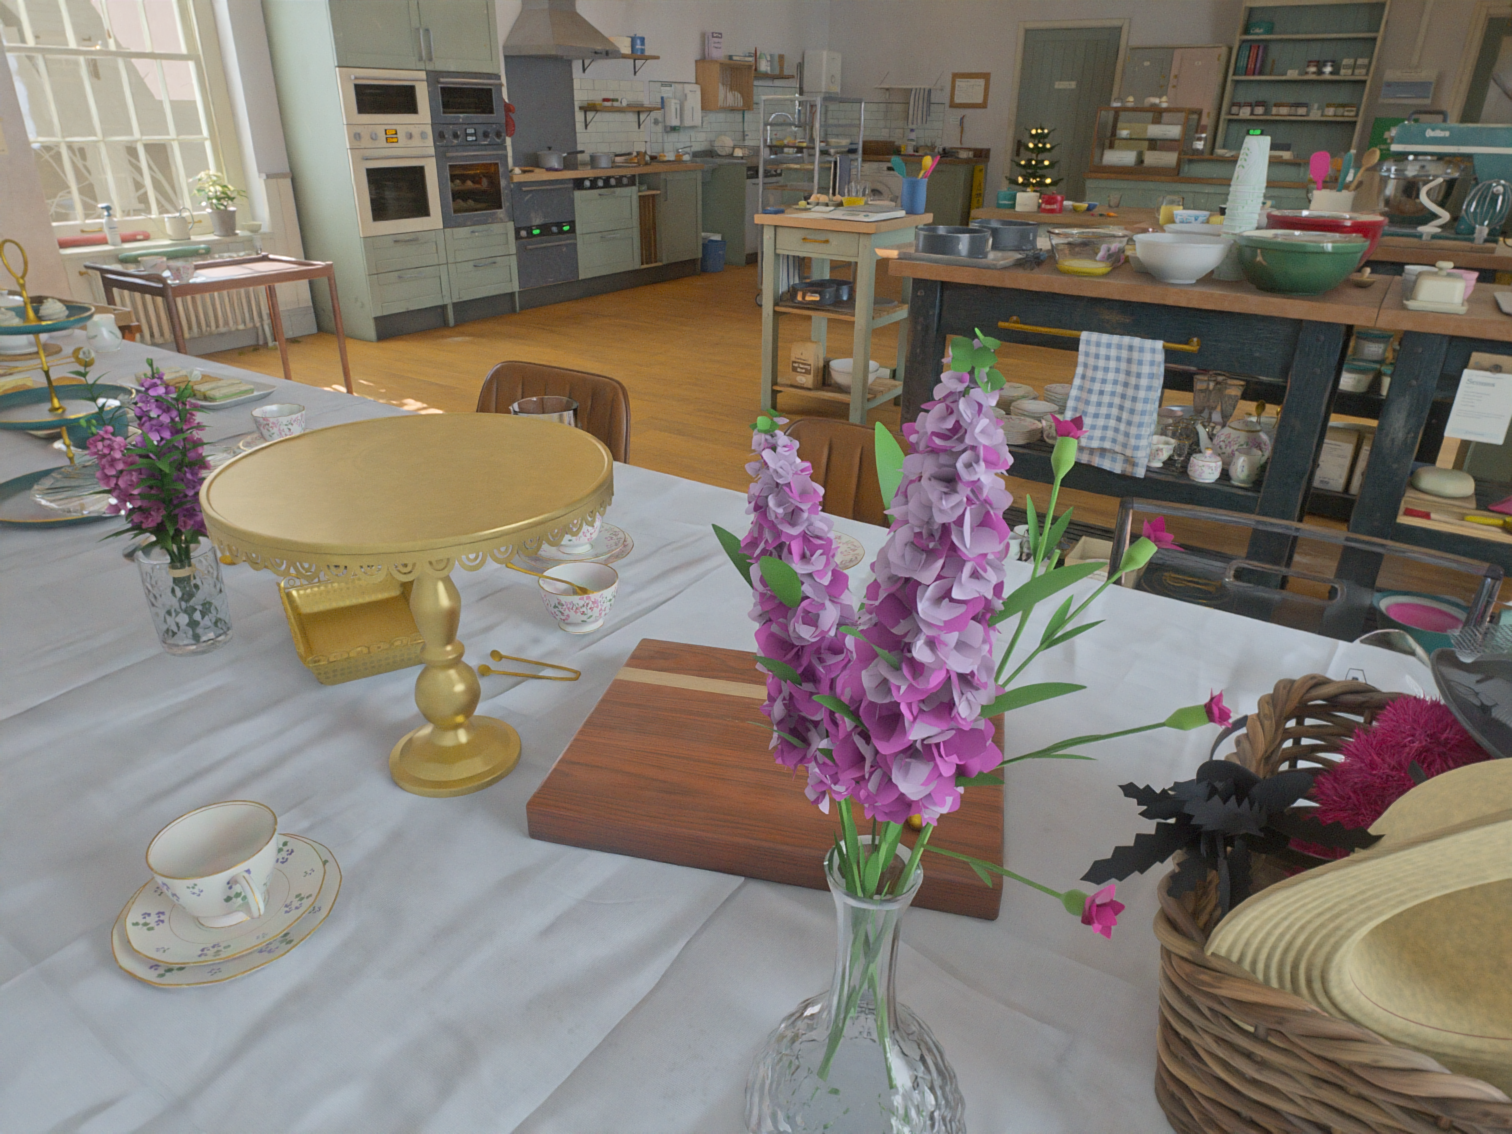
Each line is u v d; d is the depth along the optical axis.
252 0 5.486
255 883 0.733
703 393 5.037
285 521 0.730
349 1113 0.624
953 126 9.981
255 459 0.855
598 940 0.756
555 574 1.223
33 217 4.331
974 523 0.338
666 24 8.288
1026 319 2.650
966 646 0.364
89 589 1.284
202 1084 0.641
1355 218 2.437
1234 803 0.554
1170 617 1.250
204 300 5.512
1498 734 0.644
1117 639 1.199
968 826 0.822
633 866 0.830
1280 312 2.272
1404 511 2.324
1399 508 2.360
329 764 0.952
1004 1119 0.627
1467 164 7.837
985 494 0.332
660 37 8.265
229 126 5.677
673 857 0.825
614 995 0.710
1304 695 0.813
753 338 6.249
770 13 9.444
